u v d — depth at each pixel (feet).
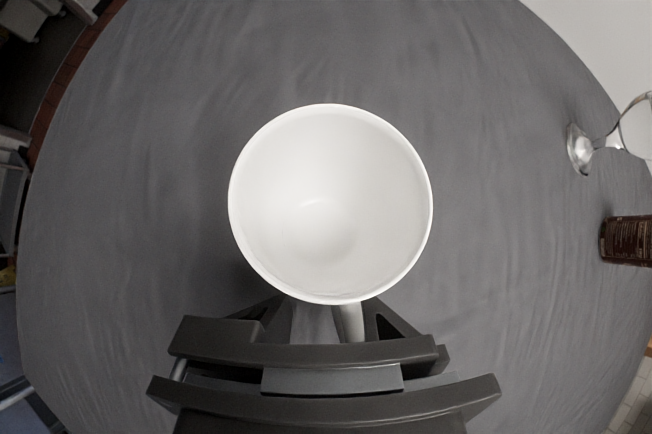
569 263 0.696
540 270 0.694
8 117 3.054
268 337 0.269
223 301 0.681
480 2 0.736
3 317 1.551
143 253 0.683
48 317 0.661
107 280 0.677
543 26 0.743
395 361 0.194
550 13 0.663
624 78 0.534
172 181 0.692
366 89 0.708
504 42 0.727
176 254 0.684
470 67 0.718
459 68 0.716
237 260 0.686
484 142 0.707
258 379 0.224
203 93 0.703
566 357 0.680
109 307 0.673
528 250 0.696
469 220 0.697
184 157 0.695
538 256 0.695
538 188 0.704
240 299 0.682
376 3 0.723
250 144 0.295
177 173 0.693
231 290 0.682
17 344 1.519
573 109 0.723
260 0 0.720
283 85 0.706
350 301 0.259
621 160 0.723
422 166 0.301
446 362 0.252
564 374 0.677
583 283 0.694
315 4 0.720
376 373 0.191
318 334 0.681
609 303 0.691
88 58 0.709
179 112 0.700
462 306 0.687
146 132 0.697
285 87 0.705
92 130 0.696
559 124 0.717
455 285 0.689
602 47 0.539
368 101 0.706
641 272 0.701
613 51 0.485
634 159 0.729
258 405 0.165
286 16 0.717
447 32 0.723
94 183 0.688
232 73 0.706
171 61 0.707
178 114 0.700
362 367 0.199
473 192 0.700
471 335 0.684
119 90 0.702
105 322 0.670
